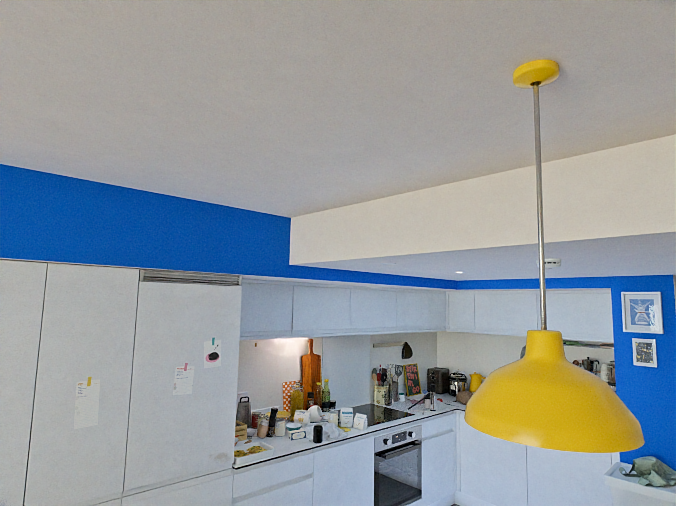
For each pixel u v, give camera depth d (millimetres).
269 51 958
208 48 952
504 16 826
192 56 984
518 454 3614
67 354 1981
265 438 3033
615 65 983
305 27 872
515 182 1729
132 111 1280
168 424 2265
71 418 1974
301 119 1310
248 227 2606
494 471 3750
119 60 1008
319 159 1670
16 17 861
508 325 4080
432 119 1289
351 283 3348
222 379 2489
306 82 1089
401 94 1141
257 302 3023
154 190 2199
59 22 873
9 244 1814
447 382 4741
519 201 1710
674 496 2484
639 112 1214
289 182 1998
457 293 4511
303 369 3659
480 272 3092
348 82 1085
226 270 2487
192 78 1082
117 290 2143
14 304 1861
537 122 995
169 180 2009
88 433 2015
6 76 1092
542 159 1615
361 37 901
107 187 2088
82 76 1084
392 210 2191
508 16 826
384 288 3943
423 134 1404
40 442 1889
